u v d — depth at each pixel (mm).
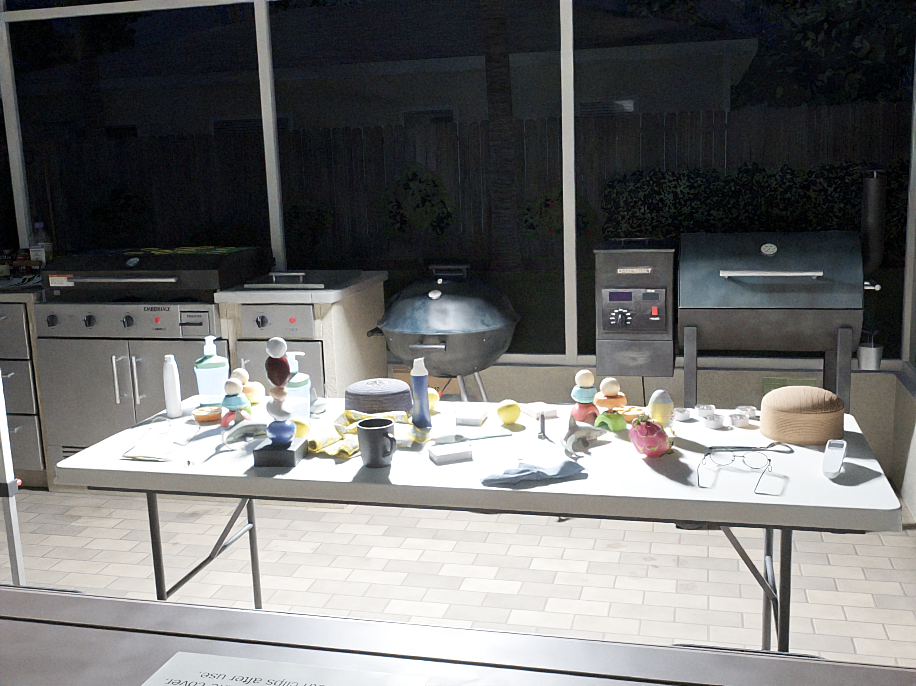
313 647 969
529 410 2509
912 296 3962
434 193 12280
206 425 2539
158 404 4061
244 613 1051
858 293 3355
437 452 2177
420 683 891
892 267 10512
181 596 3225
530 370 4394
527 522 3752
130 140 13771
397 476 2081
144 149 13744
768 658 921
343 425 2391
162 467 2203
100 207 13152
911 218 3908
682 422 2404
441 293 3786
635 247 3627
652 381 4266
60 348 4128
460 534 3659
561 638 977
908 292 3963
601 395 2370
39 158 9009
